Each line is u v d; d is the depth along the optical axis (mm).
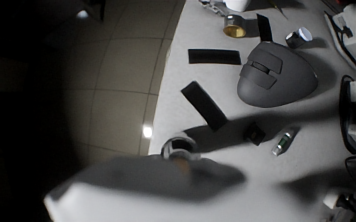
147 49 802
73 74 819
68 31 681
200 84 177
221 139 195
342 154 200
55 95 852
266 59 118
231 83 176
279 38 150
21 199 1183
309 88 117
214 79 175
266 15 137
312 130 189
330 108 176
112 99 888
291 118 185
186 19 149
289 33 144
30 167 1025
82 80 839
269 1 121
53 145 963
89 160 996
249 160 202
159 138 194
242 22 123
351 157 197
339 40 100
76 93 862
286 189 216
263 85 136
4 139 448
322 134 190
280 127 189
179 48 163
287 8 122
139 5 676
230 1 120
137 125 935
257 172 207
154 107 907
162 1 674
